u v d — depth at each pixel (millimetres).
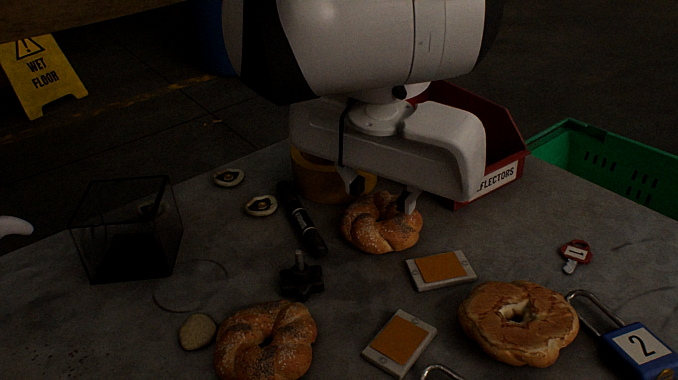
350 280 579
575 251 587
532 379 477
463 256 587
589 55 2838
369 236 598
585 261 577
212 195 714
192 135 2458
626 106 2415
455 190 530
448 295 555
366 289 567
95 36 3493
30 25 560
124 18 3735
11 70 2574
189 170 2235
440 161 524
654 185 1177
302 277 560
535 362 466
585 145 1257
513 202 665
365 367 494
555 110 2430
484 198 675
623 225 623
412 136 507
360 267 593
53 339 546
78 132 2537
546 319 491
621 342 478
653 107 2393
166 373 504
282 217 669
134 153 2365
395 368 484
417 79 386
